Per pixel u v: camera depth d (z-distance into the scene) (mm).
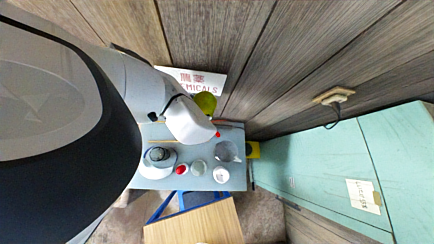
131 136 54
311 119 563
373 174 347
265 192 1335
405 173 277
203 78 289
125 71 94
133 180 473
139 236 1024
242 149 592
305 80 294
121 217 1051
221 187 517
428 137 244
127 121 54
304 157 638
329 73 261
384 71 234
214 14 162
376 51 191
